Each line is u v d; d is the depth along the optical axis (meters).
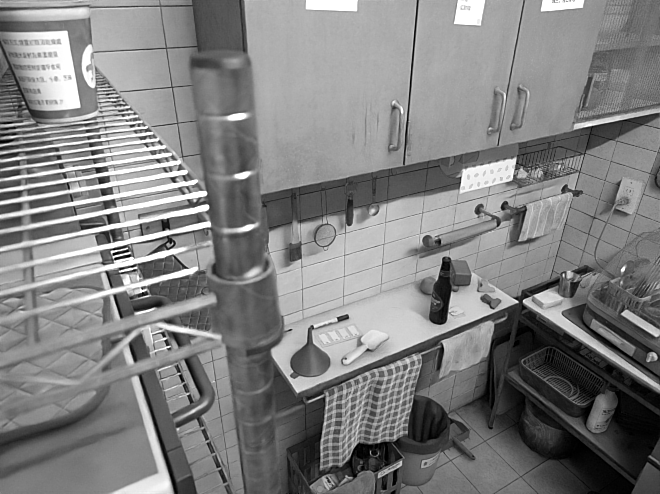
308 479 1.981
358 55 0.927
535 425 2.084
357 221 1.507
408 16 0.944
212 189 0.210
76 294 0.479
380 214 1.543
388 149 1.060
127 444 0.339
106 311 0.458
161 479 0.316
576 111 1.334
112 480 0.315
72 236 0.273
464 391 2.312
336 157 1.003
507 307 1.635
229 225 0.217
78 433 0.347
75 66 0.457
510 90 1.171
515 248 2.005
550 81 1.228
